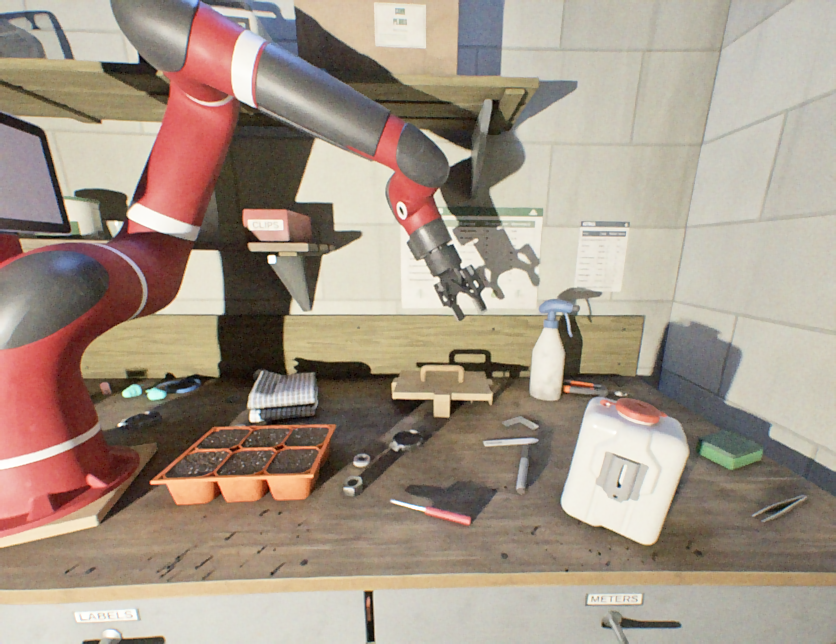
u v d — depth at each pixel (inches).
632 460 17.18
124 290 20.48
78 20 33.62
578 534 18.99
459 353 41.86
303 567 16.88
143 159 36.58
